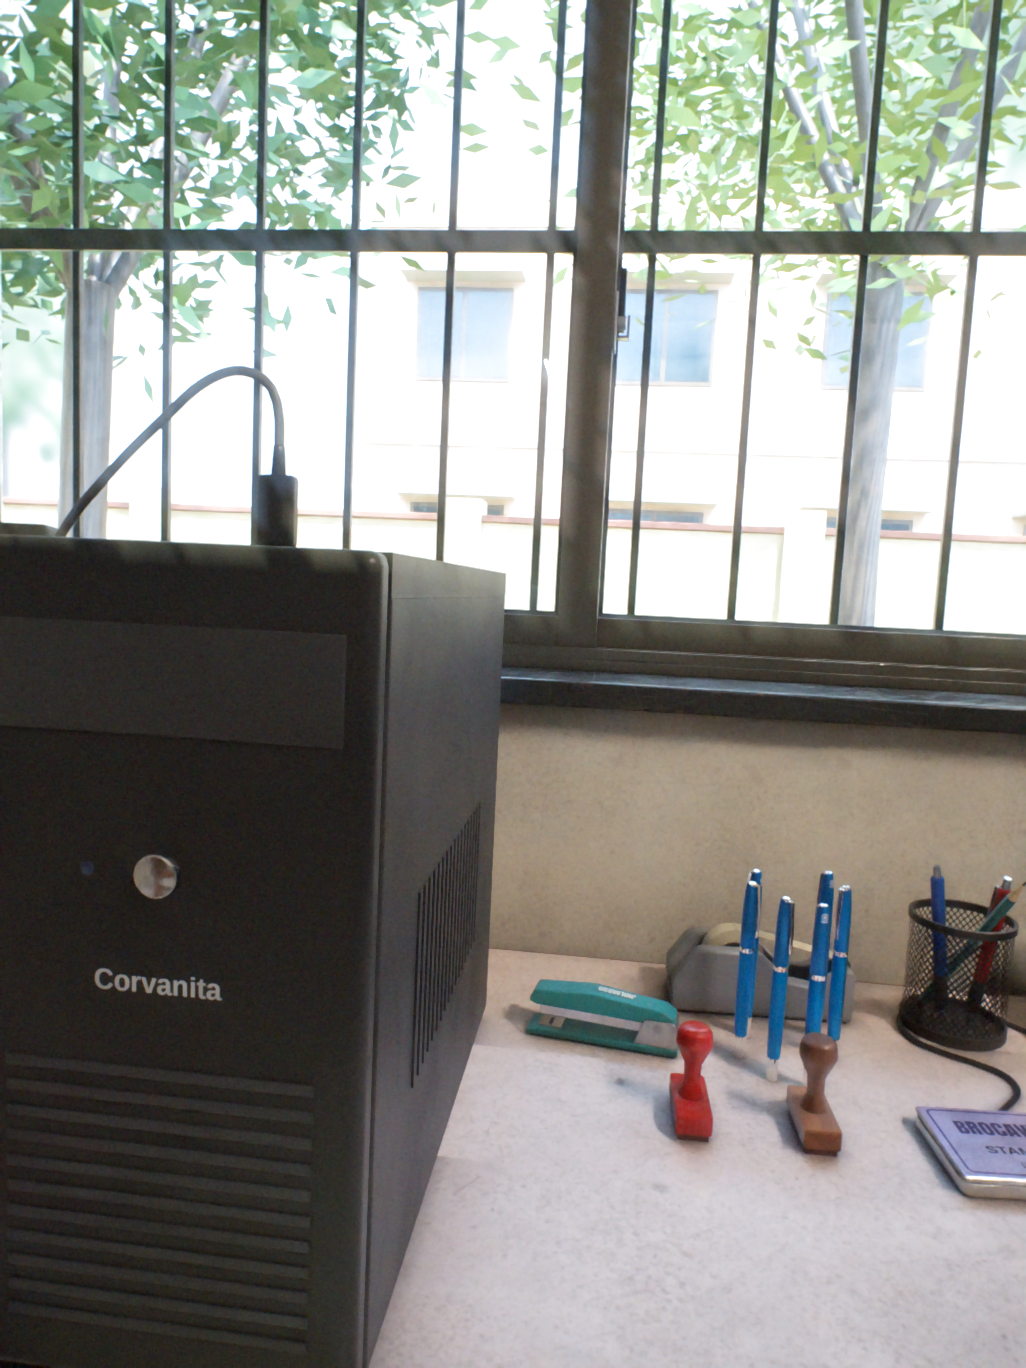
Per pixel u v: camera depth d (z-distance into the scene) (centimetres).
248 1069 36.2
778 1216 52.0
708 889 88.3
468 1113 60.7
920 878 85.9
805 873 87.1
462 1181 53.7
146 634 34.9
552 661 98.0
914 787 85.2
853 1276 47.6
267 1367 37.4
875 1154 58.3
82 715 35.5
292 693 34.4
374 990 36.5
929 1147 59.3
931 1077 68.2
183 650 34.7
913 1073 68.7
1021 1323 45.0
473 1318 43.7
